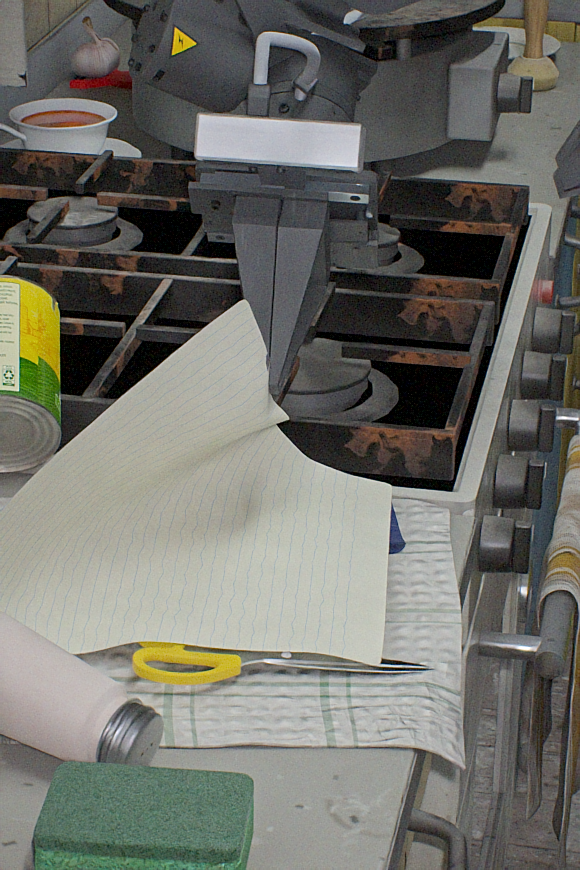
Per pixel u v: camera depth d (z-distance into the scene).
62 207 1.796
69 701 1.089
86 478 1.208
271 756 1.124
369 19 2.042
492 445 1.495
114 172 1.943
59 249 1.724
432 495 1.397
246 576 1.258
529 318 1.754
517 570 1.465
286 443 1.370
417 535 1.347
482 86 2.128
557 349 1.805
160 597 1.243
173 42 1.245
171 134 2.139
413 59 2.087
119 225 1.866
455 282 1.672
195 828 1.010
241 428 1.248
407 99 2.099
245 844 1.021
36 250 1.727
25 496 1.168
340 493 1.364
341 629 1.213
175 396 1.208
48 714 1.089
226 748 1.130
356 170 1.190
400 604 1.268
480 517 1.450
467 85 2.130
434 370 1.598
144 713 1.091
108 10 2.642
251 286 1.233
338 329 1.658
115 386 1.563
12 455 1.415
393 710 1.161
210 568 1.268
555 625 1.546
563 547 1.647
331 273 1.688
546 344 1.801
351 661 1.198
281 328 1.236
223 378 1.222
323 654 1.202
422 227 1.785
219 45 1.254
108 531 1.266
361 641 1.206
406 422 1.514
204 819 1.016
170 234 1.859
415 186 1.896
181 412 1.217
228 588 1.249
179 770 1.053
